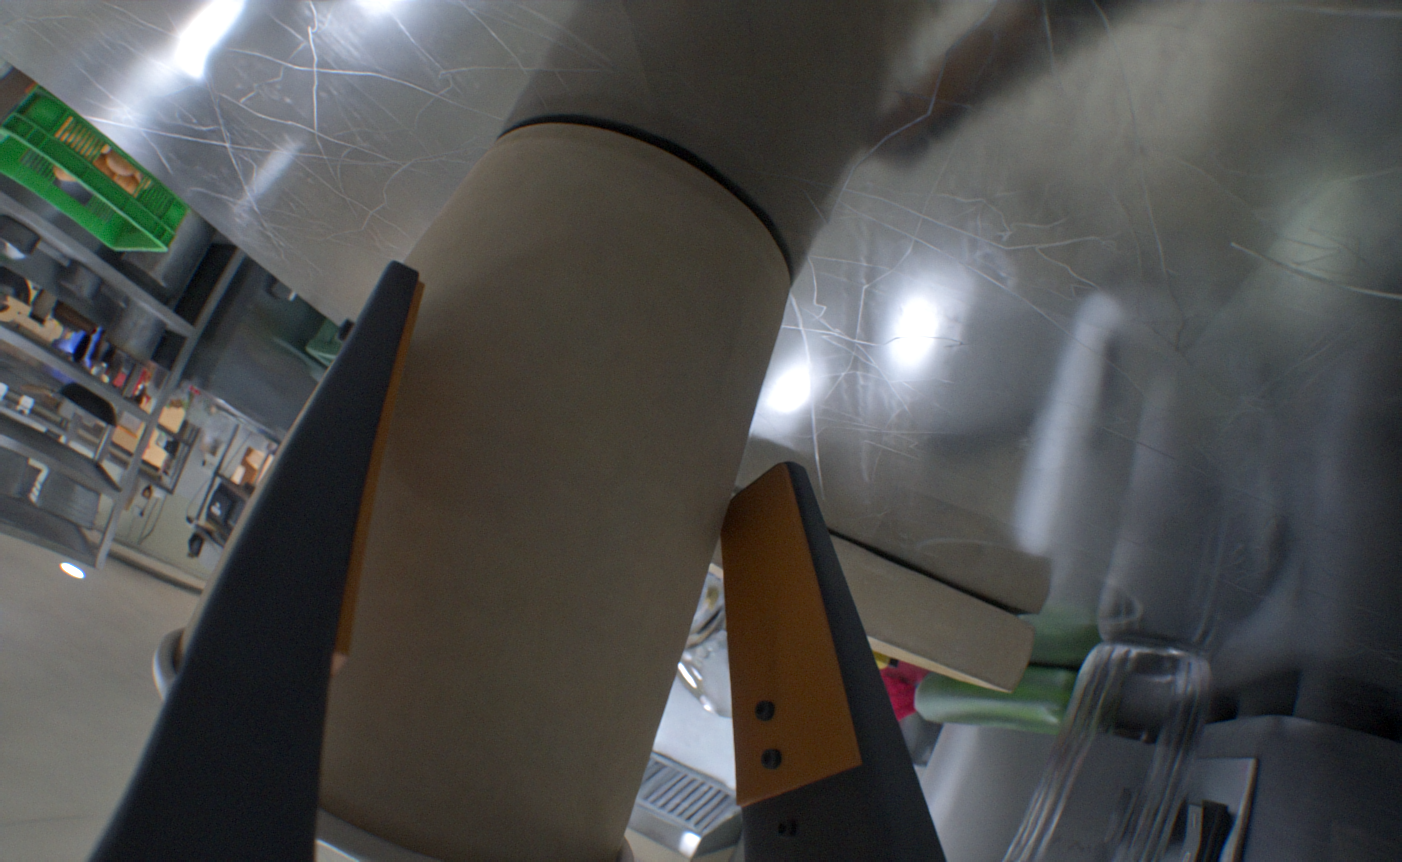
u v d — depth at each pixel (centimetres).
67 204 130.1
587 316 8.6
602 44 8.1
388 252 17.9
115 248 142.3
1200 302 7.3
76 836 140.5
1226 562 13.5
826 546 9.7
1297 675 18.6
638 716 8.8
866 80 7.0
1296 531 10.6
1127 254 7.4
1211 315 7.4
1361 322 5.9
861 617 25.8
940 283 9.9
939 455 15.7
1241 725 23.9
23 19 11.9
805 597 9.1
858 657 8.6
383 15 8.6
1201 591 15.8
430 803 6.8
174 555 516.2
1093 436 11.8
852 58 6.8
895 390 13.7
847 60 6.9
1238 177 5.3
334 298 24.6
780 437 19.0
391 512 7.6
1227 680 23.2
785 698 8.7
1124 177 6.4
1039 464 13.8
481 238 9.0
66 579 340.9
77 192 211.7
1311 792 18.2
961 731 53.8
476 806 7.0
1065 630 26.2
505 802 7.2
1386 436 7.1
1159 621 19.8
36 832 135.3
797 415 17.1
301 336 287.8
